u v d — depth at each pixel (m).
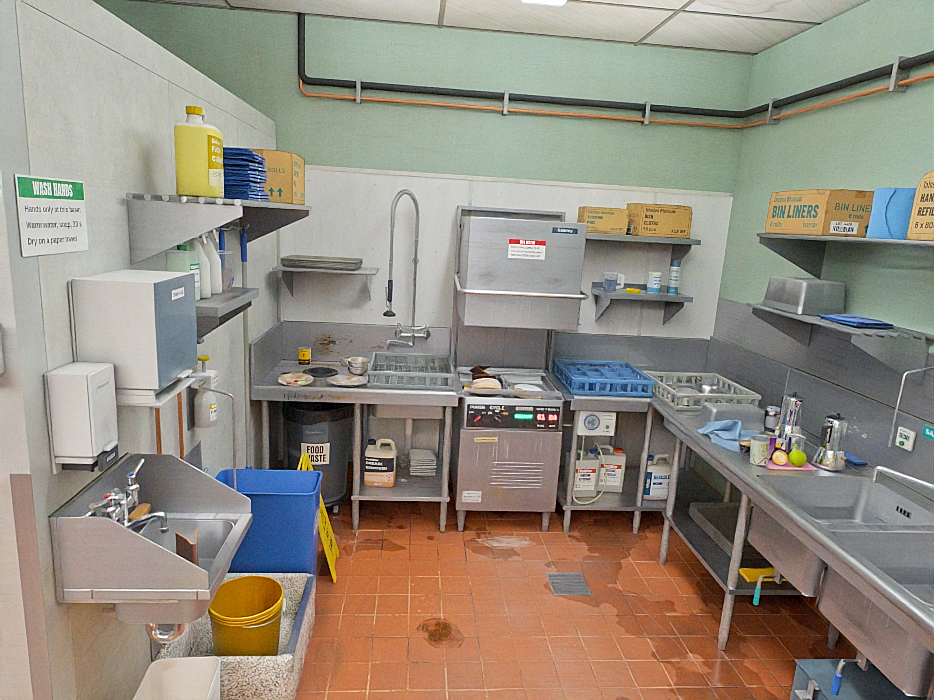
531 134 3.855
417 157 3.829
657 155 3.947
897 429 2.568
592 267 4.069
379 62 3.694
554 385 3.801
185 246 1.959
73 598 1.555
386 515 3.805
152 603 1.625
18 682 1.538
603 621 2.907
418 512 3.867
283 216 3.041
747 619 2.987
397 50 3.688
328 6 3.413
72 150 1.546
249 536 2.702
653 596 3.133
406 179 3.852
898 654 1.776
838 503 2.604
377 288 3.983
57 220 1.486
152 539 1.896
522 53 3.749
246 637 2.340
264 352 3.517
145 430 2.043
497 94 3.731
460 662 2.586
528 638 2.758
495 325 3.362
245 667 2.198
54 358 1.504
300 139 3.751
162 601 1.586
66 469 1.539
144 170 1.958
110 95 1.724
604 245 4.044
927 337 2.431
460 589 3.091
